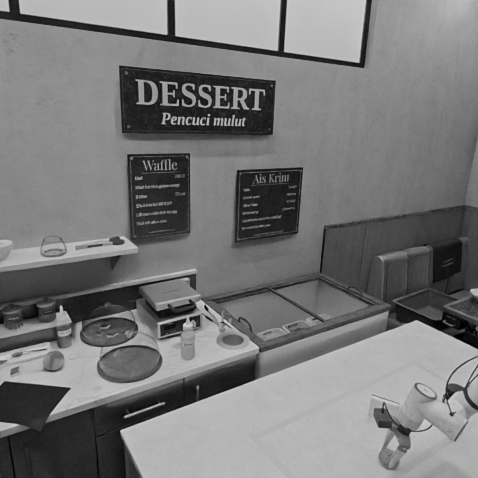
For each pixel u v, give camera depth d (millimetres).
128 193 2114
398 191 3305
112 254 1930
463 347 2285
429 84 3161
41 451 1523
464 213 3881
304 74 2508
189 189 2269
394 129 3082
